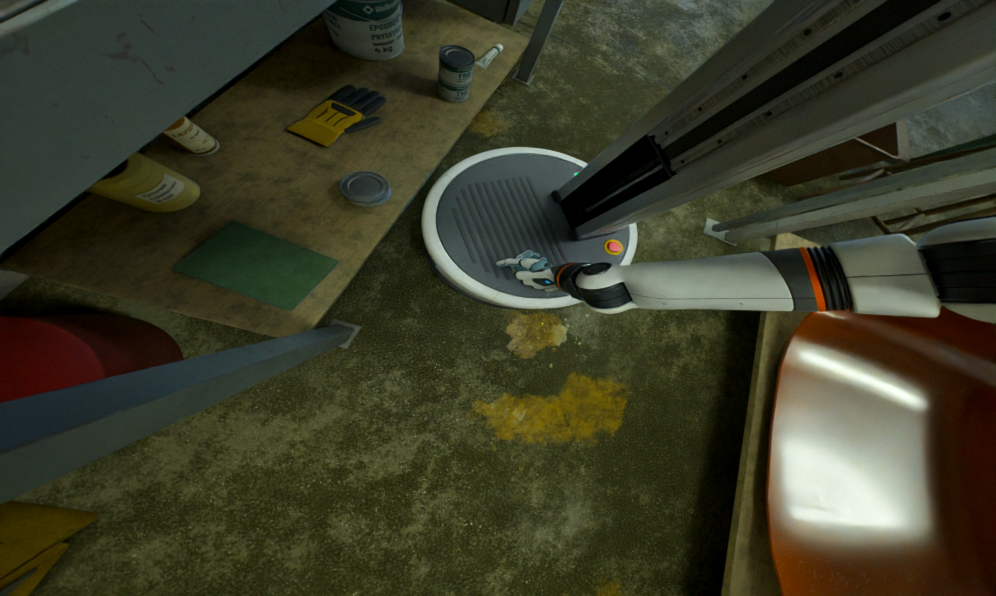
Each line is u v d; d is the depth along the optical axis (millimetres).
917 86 230
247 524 649
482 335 890
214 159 694
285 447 702
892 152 1161
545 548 774
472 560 729
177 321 720
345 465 721
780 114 322
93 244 593
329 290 675
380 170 789
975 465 904
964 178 698
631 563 814
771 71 319
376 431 756
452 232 697
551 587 753
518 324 928
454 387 830
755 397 877
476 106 928
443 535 729
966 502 868
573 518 811
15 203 77
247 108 748
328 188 741
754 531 760
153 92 90
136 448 640
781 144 317
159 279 603
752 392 891
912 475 885
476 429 814
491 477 790
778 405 840
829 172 1293
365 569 676
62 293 682
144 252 610
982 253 208
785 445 810
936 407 958
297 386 742
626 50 1456
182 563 609
